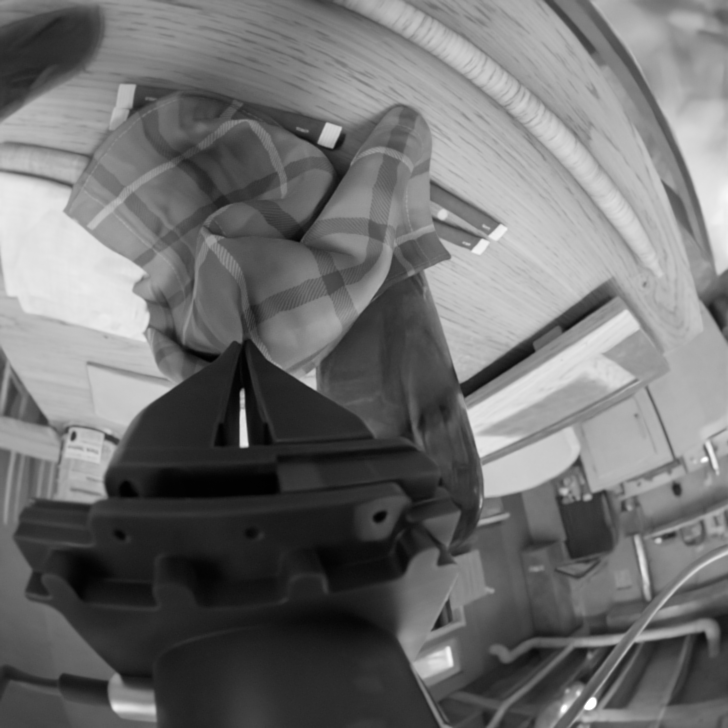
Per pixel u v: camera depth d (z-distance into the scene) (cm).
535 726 98.0
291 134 11.5
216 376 8.0
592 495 241.7
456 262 22.4
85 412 30.9
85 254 13.3
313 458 5.6
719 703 41.3
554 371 32.8
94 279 15.2
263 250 10.9
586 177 14.7
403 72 10.7
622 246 22.2
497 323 30.0
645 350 32.6
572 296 27.7
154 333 15.8
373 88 11.3
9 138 5.7
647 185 16.5
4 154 5.9
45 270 13.0
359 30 8.7
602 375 37.9
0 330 15.6
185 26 6.4
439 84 11.4
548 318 30.5
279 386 8.1
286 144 11.7
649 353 33.7
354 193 11.5
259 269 11.1
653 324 35.1
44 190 8.7
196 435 5.3
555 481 237.1
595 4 7.0
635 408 190.4
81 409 30.1
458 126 13.5
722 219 19.9
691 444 153.9
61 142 8.0
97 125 8.5
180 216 13.5
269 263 11.2
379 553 5.2
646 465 178.3
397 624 5.6
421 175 15.3
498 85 10.4
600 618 221.5
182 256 15.5
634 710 77.7
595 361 34.2
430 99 12.1
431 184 16.0
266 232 11.8
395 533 5.2
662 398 177.2
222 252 10.0
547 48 9.3
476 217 18.2
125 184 10.3
